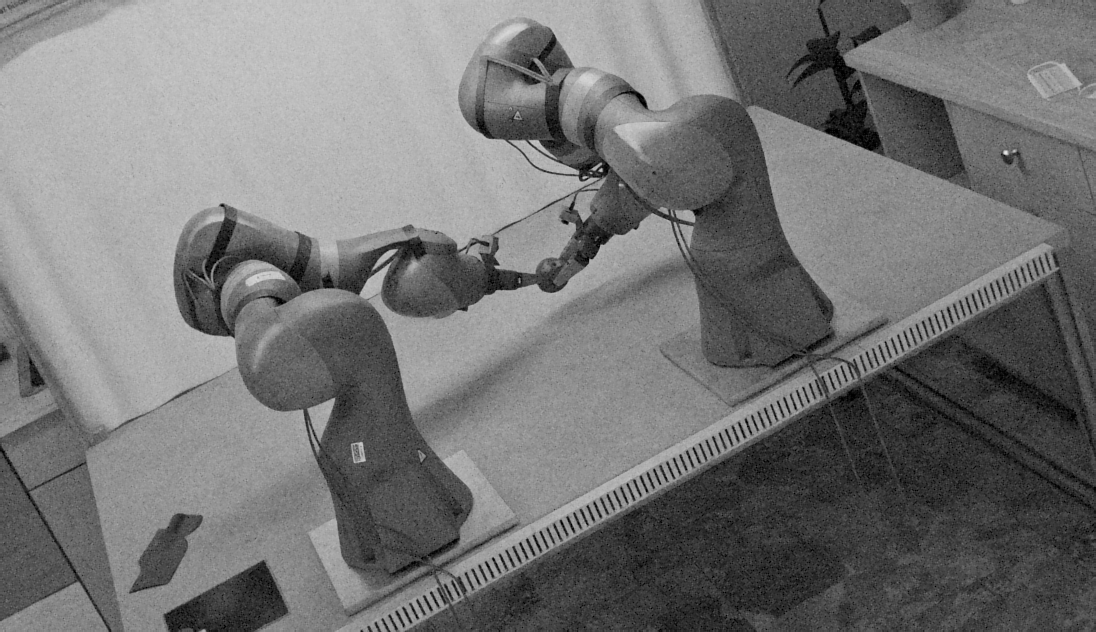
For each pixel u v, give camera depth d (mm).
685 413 2982
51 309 3840
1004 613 3512
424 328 3766
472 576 2823
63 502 4149
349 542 2910
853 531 3964
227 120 3848
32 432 4081
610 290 3560
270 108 3870
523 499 2938
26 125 3724
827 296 3122
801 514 4107
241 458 3537
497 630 4174
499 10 3973
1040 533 3694
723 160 2882
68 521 4166
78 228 3815
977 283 2993
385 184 4004
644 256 3646
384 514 2815
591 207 3440
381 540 2826
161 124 3806
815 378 2925
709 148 2868
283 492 3322
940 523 3863
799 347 2948
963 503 3895
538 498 2921
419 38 3937
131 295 3896
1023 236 3071
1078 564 3557
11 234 3770
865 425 4344
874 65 3939
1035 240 3041
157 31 3756
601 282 3614
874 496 4055
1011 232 3102
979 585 3620
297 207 3959
